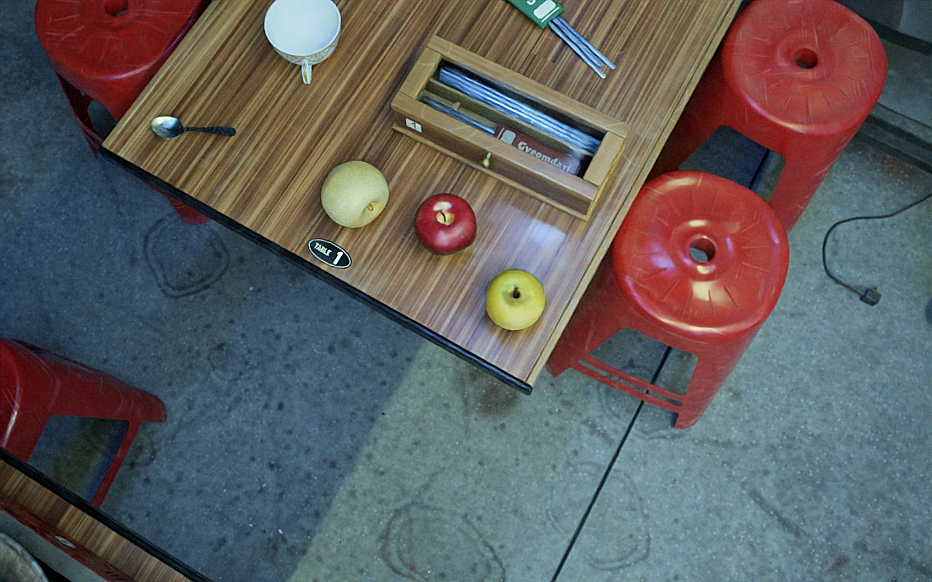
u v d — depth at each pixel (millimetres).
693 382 1507
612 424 1751
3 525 880
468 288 1057
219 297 1826
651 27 1175
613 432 1746
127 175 1912
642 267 1368
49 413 1360
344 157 1110
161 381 1769
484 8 1182
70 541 930
